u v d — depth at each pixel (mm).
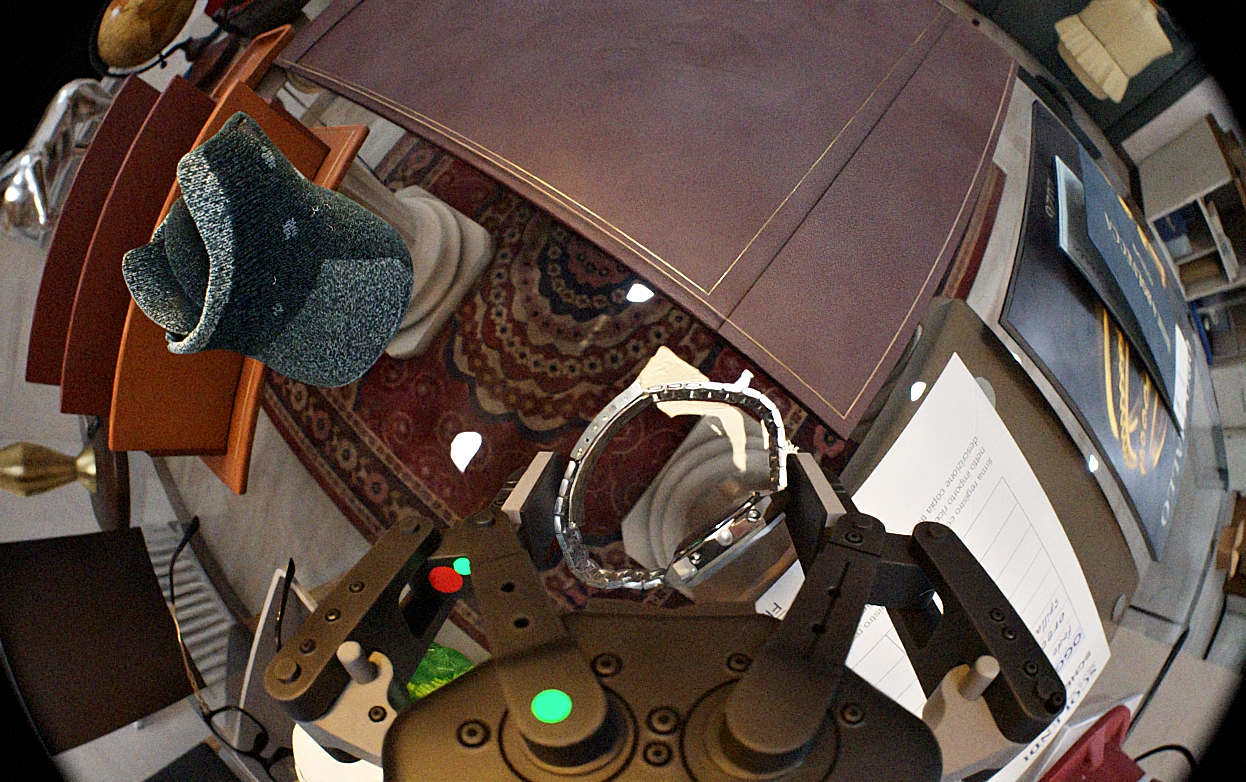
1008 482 131
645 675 55
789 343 136
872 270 134
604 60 151
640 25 151
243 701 152
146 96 61
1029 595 125
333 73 169
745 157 143
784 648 51
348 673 54
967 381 133
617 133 148
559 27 155
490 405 928
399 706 56
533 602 63
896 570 77
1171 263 619
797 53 144
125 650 99
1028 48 820
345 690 52
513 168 150
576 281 928
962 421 133
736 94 145
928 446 134
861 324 134
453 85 157
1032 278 128
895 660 131
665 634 63
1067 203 122
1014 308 128
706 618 66
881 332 133
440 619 89
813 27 145
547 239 940
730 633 62
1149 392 113
